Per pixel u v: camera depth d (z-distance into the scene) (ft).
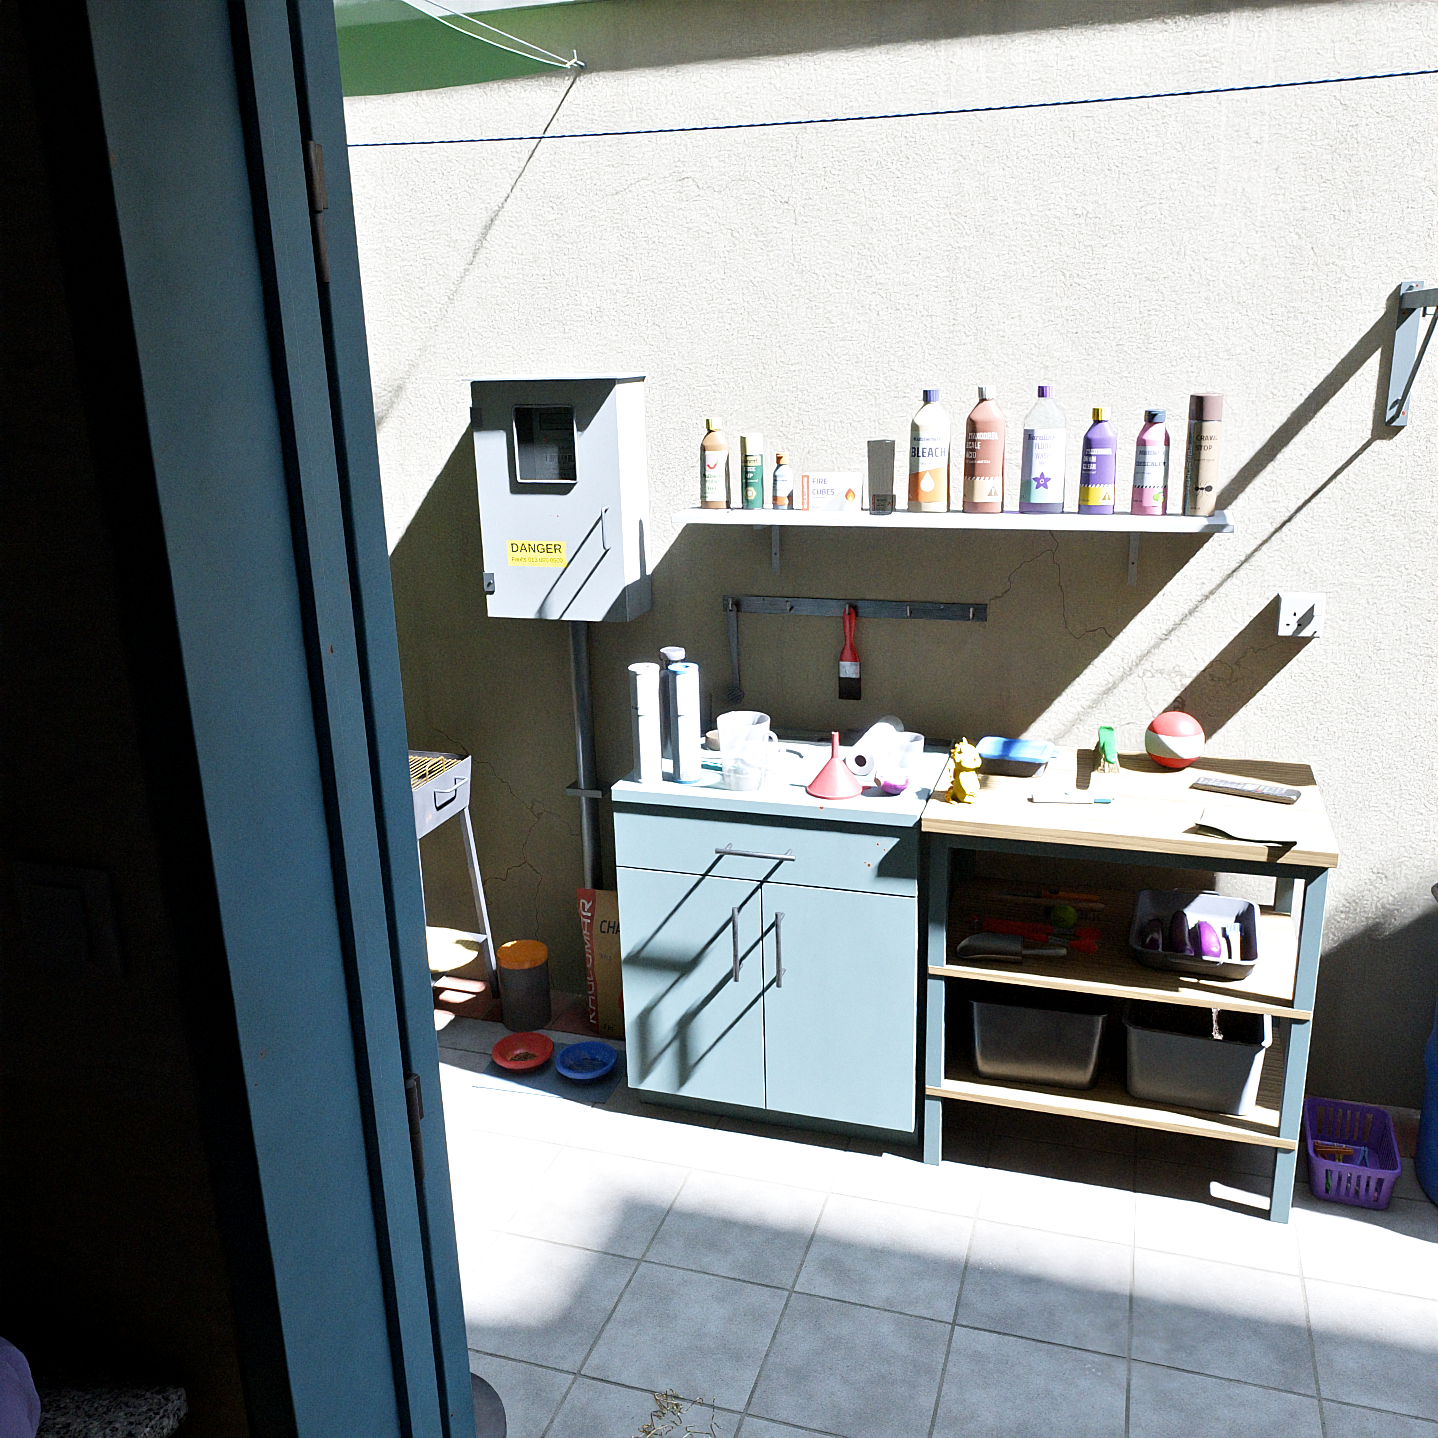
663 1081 9.521
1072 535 9.180
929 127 8.729
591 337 9.866
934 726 9.885
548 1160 9.242
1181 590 9.056
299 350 3.180
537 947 11.022
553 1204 8.767
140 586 2.840
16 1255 3.600
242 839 3.092
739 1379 7.254
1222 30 8.058
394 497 10.775
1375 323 8.243
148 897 3.072
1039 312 8.838
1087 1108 8.597
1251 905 9.055
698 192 9.319
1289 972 8.422
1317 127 8.046
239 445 2.993
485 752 11.195
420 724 11.321
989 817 8.217
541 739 10.986
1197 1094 8.509
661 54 9.132
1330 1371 7.197
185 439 2.825
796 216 9.155
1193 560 8.977
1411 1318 7.560
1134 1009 9.210
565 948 11.507
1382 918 9.255
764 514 9.255
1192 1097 8.529
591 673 10.665
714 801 8.735
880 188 8.932
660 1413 7.038
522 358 10.085
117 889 3.096
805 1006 8.975
